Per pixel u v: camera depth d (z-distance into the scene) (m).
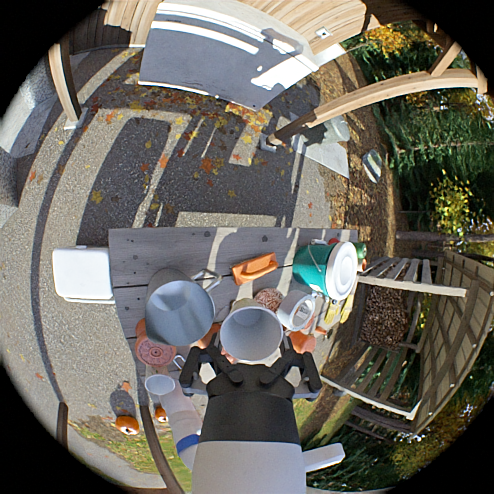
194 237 0.452
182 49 0.572
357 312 3.152
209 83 0.993
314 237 0.754
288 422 0.072
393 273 1.899
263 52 0.693
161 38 0.411
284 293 0.656
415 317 2.613
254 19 0.445
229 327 0.243
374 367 2.371
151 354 0.290
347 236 0.958
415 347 2.375
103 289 0.609
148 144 0.966
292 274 0.677
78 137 0.612
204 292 0.345
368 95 0.659
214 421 0.070
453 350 0.761
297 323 0.449
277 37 0.555
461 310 1.068
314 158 2.028
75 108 0.440
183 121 1.093
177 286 0.424
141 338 0.285
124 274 0.343
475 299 0.674
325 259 0.538
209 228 0.476
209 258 0.479
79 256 0.534
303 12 0.463
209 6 0.266
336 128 1.451
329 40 0.761
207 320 0.331
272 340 0.214
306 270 0.607
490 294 0.409
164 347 0.310
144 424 0.644
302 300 0.419
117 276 0.332
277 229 0.622
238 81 1.005
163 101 0.962
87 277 0.558
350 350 3.273
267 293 0.525
